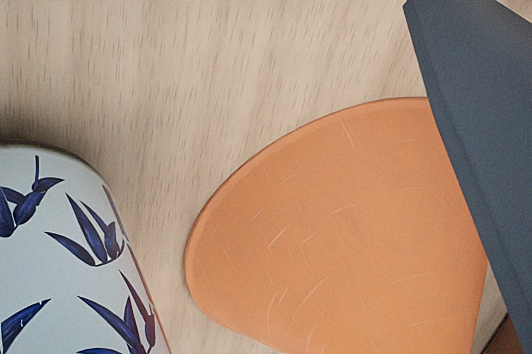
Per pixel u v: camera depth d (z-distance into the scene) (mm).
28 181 199
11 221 189
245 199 264
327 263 257
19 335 168
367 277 255
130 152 243
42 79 214
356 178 257
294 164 259
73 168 213
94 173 221
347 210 256
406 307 253
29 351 166
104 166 243
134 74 223
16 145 207
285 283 264
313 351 270
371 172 258
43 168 205
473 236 271
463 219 268
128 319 185
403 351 252
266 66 236
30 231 188
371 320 254
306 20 229
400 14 238
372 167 258
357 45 242
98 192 215
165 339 198
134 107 231
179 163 253
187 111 238
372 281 254
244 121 249
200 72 230
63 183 205
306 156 258
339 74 248
